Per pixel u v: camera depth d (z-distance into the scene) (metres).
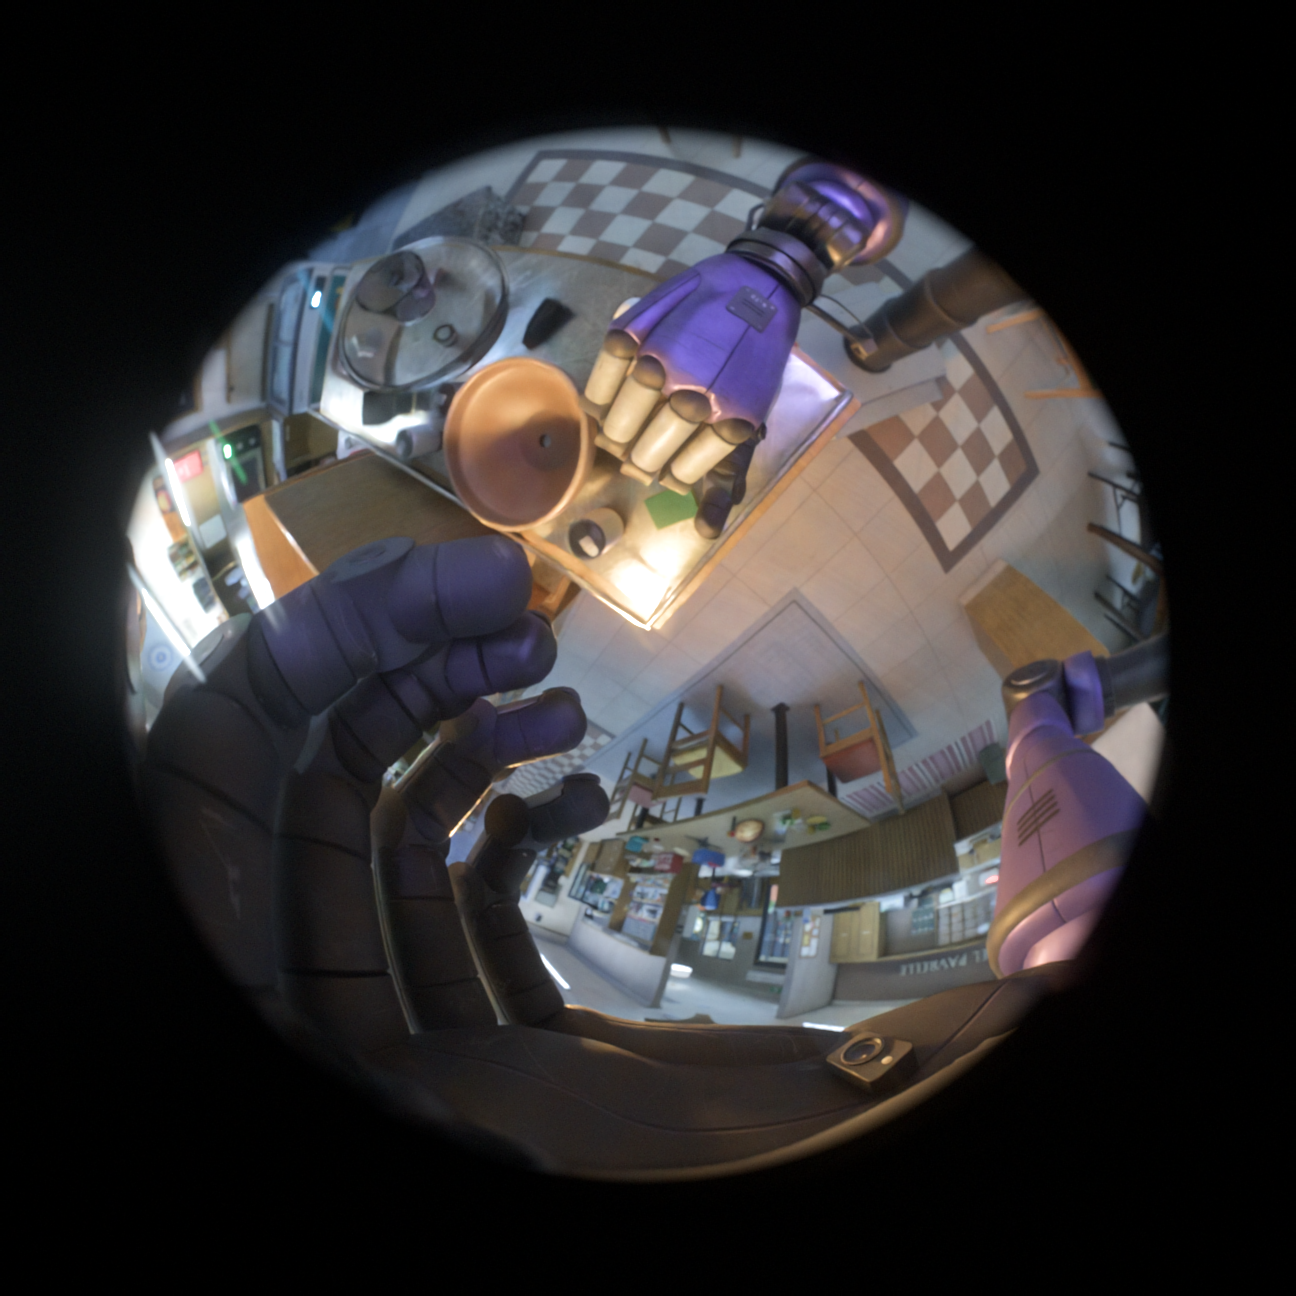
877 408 0.641
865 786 2.308
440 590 0.051
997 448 0.483
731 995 2.946
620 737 2.783
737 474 0.212
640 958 2.980
